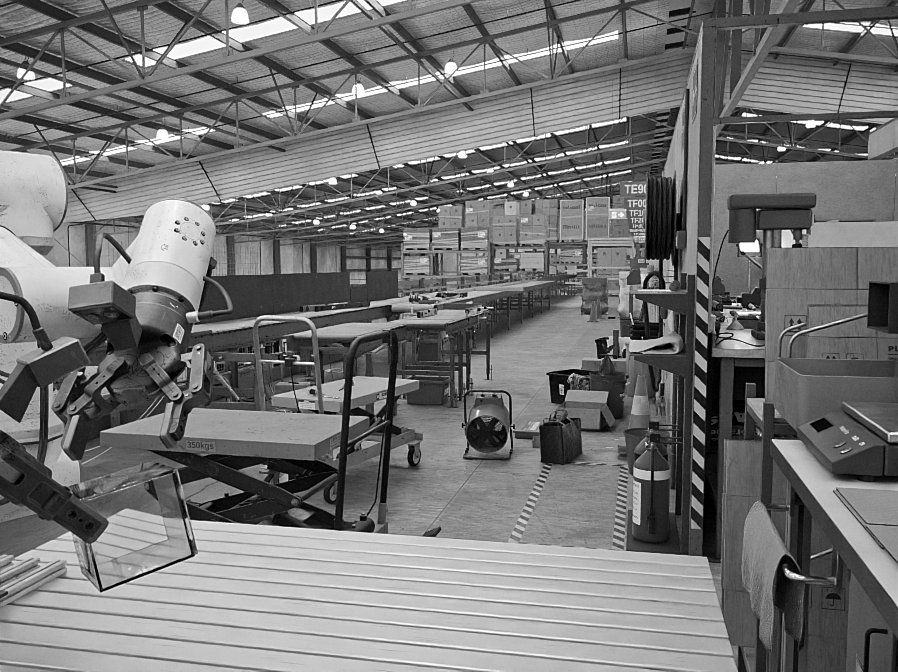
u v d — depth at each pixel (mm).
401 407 7074
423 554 1388
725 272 7779
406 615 1147
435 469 4927
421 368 7466
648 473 3556
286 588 1243
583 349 11891
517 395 7713
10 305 822
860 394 1594
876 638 1715
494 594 1219
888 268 2177
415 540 1459
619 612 1161
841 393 1601
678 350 3430
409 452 4960
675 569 1318
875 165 7407
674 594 1218
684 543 3437
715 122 5527
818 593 2113
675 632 1095
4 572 1261
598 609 1168
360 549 1413
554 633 1090
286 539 1466
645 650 1042
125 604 1186
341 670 992
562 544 3602
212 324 6701
